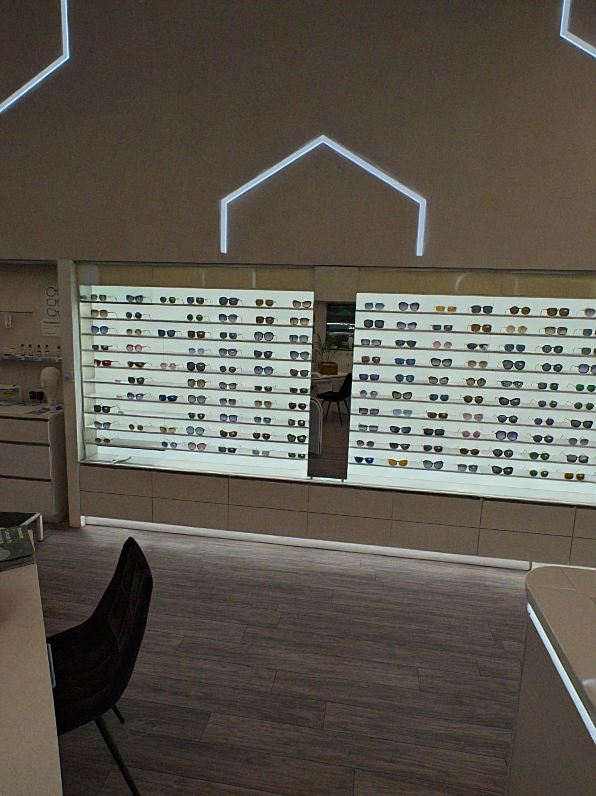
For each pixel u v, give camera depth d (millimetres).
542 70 2885
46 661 1345
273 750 1937
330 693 2238
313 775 1838
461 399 3436
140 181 3356
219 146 3238
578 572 1206
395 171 3096
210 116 3217
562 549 3280
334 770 1861
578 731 862
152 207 3371
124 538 3671
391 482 3501
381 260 3194
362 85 3047
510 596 3076
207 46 3151
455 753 1951
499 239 3066
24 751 1105
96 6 3217
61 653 1799
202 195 3306
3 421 3743
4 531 1981
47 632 2588
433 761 1913
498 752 1963
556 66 2871
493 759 1931
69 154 3402
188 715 2090
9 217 3544
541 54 2873
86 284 3577
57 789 1083
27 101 3389
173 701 2162
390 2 2951
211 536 3733
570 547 3270
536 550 3308
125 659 1563
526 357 3345
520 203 3015
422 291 3224
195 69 3184
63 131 3383
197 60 3174
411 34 2961
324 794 1766
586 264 3012
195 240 3362
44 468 3753
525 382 3371
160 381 3783
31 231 3535
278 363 3618
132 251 3443
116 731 1999
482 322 3353
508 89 2928
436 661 2471
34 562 1854
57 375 3854
